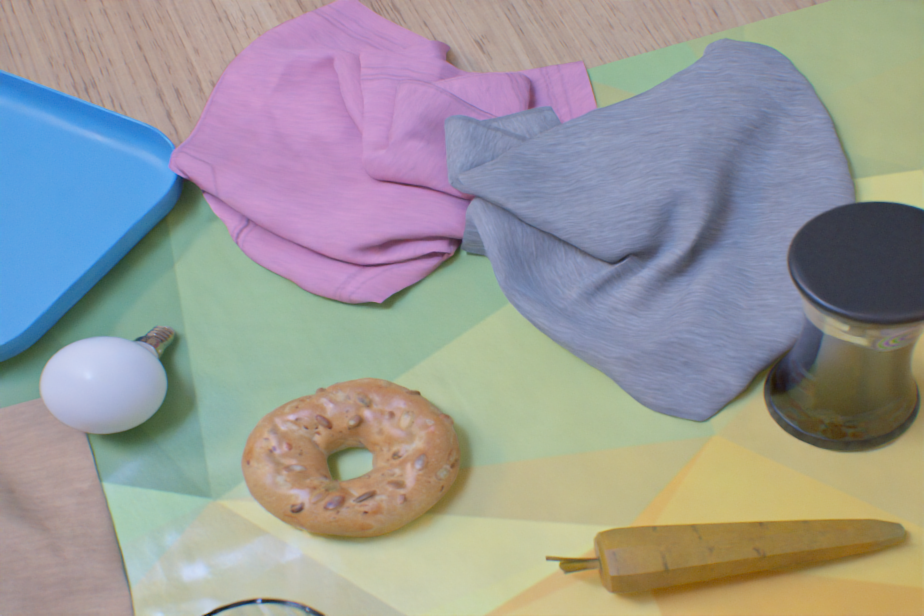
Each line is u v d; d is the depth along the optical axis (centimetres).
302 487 67.7
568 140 76.8
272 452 69.0
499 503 69.5
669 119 77.0
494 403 72.3
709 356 70.8
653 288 74.2
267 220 76.6
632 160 75.5
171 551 69.6
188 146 79.6
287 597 67.9
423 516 69.4
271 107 83.2
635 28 84.4
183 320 76.4
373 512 67.2
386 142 78.0
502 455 70.8
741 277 73.5
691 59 82.7
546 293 74.9
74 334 76.5
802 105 79.0
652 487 69.2
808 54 82.2
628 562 64.2
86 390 69.1
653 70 82.5
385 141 78.0
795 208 75.7
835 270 58.3
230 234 77.7
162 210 78.4
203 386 74.2
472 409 72.2
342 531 67.6
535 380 72.8
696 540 64.7
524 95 80.5
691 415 70.7
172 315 76.6
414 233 75.2
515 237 75.2
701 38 83.5
